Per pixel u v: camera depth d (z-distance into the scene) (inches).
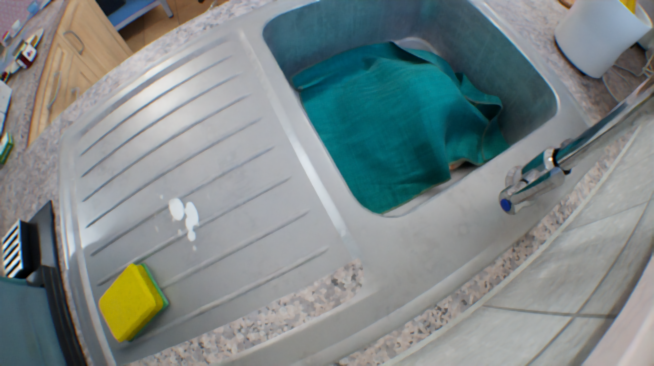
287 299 10.65
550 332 5.11
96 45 34.23
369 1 18.19
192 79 14.38
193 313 10.35
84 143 13.22
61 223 11.17
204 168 12.58
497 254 11.02
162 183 12.34
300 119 13.09
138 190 12.15
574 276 6.61
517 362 4.98
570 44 14.05
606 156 12.84
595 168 12.55
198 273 11.03
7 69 17.14
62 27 23.01
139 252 11.21
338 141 20.08
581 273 6.40
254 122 13.28
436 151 17.16
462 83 20.46
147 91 14.26
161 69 14.49
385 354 9.94
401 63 20.80
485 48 17.96
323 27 18.59
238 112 13.55
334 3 17.07
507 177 11.98
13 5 23.68
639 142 11.40
